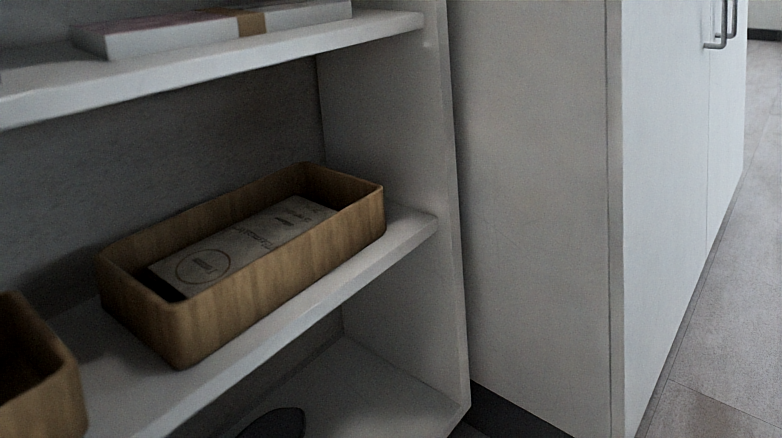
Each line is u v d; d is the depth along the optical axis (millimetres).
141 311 414
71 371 338
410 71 598
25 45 455
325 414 634
